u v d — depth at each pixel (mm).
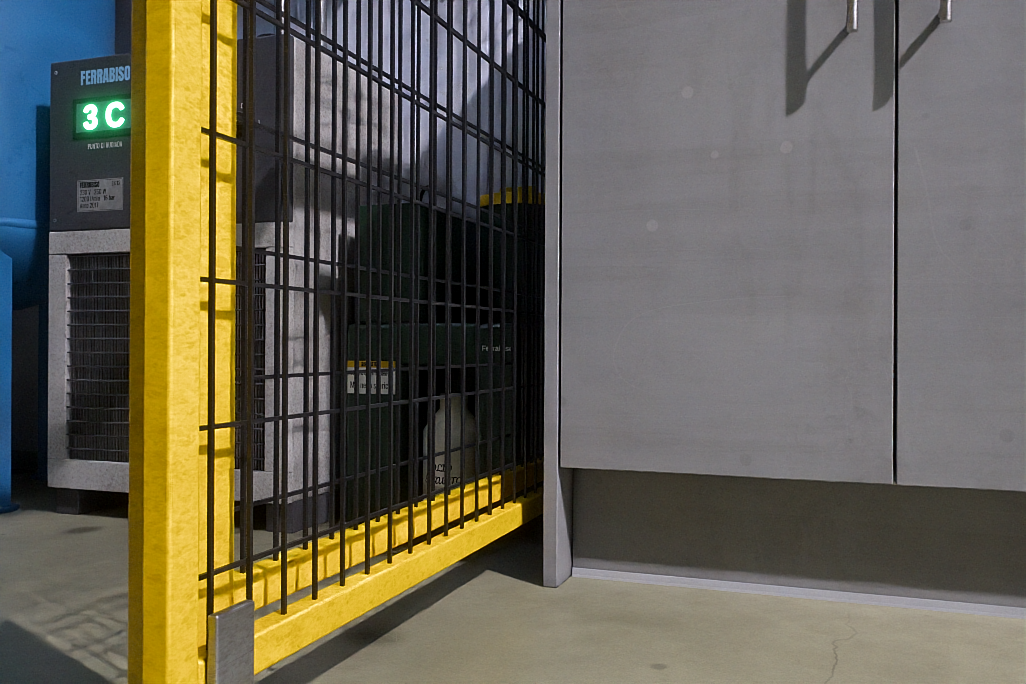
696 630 997
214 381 627
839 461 1053
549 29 1172
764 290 1082
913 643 958
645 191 1129
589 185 1153
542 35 1324
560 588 1165
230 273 683
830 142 1057
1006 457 996
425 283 1536
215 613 607
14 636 965
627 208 1137
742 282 1090
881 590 1098
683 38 1114
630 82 1136
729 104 1096
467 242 1697
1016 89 994
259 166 1488
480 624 1014
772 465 1078
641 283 1131
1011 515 1052
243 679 628
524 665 886
